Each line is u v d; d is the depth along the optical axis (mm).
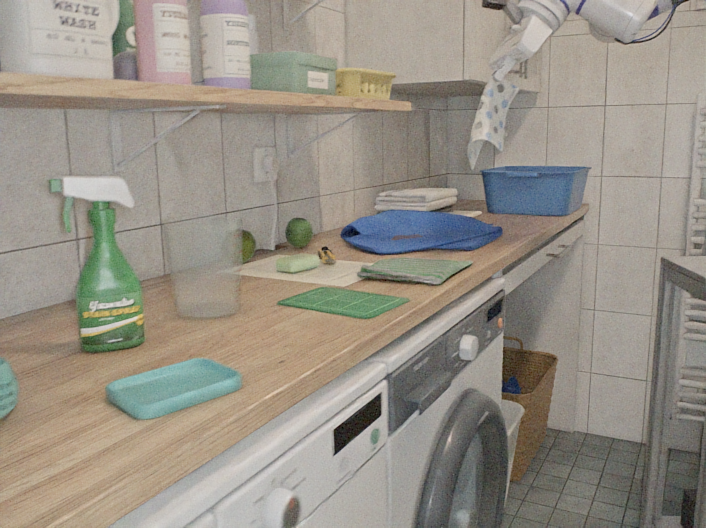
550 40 2396
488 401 1273
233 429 650
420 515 1085
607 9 1287
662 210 2320
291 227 1529
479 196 2628
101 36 827
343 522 863
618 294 2442
